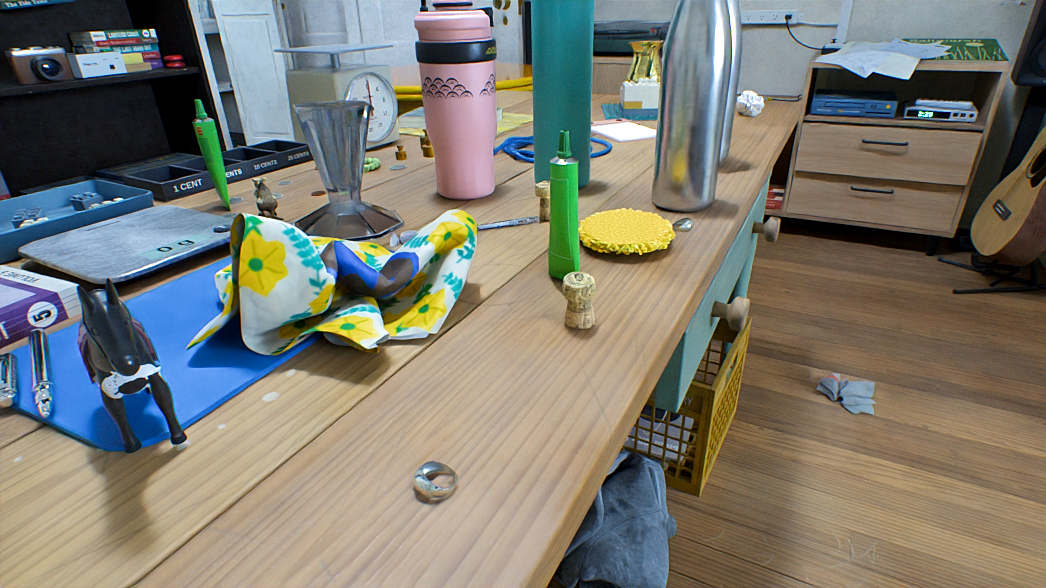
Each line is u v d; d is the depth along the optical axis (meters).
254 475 0.295
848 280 2.136
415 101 1.619
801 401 1.509
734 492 1.242
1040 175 1.838
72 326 0.431
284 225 0.368
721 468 1.303
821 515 1.179
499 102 1.363
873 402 1.476
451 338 0.410
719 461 1.323
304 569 0.244
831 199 2.355
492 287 0.482
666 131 0.604
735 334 1.385
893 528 1.146
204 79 1.855
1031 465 1.287
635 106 1.129
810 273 2.197
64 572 0.246
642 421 1.380
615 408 0.335
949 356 1.677
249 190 0.757
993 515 1.169
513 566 0.243
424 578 0.239
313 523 0.266
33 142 1.731
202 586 0.238
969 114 2.062
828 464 1.306
